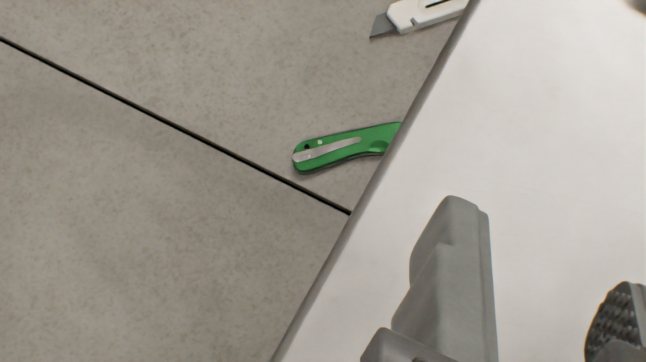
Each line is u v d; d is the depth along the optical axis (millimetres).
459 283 414
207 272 1488
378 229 602
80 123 1531
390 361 346
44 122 1533
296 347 591
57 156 1524
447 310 401
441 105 613
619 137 607
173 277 1488
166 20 1555
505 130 610
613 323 462
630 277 593
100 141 1526
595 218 599
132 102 1536
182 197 1508
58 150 1525
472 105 613
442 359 357
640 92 611
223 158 1516
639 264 594
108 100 1536
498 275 595
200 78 1538
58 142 1527
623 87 612
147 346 1472
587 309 590
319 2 1553
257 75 1536
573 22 620
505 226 600
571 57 616
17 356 1475
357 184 1504
